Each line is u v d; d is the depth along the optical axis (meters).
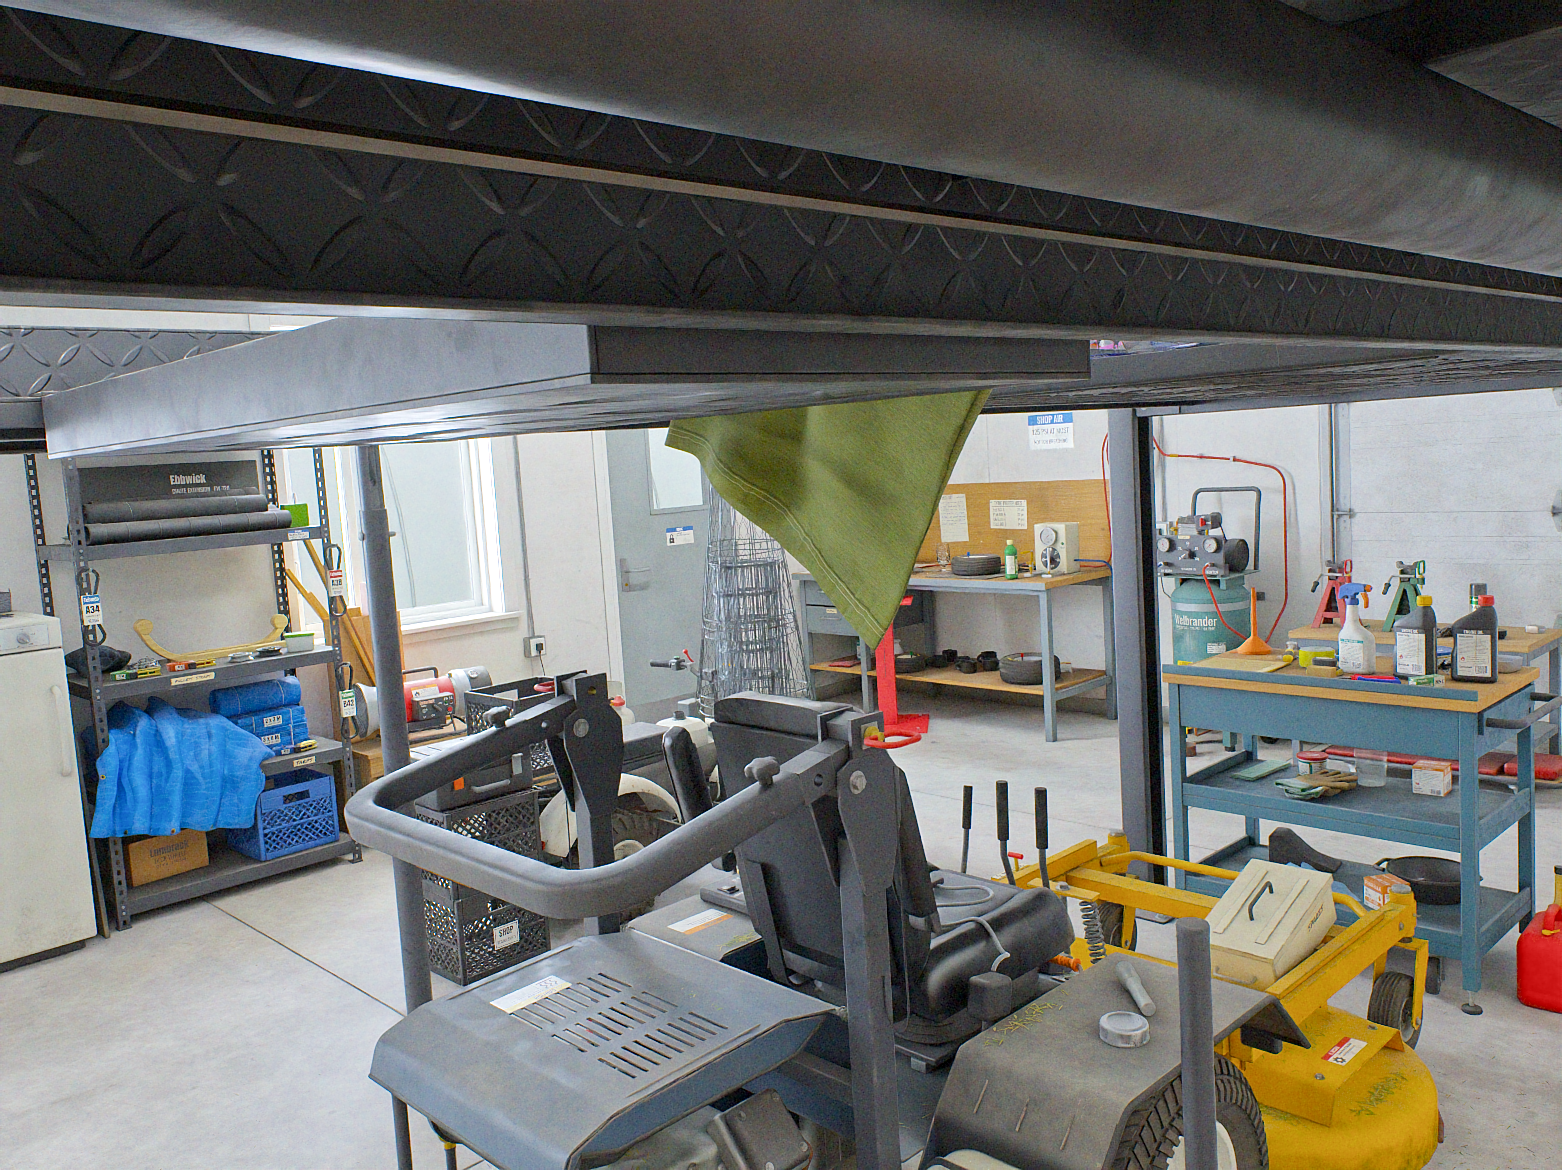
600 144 0.537
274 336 0.839
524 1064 1.769
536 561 6.499
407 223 0.476
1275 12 0.392
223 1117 3.210
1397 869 3.814
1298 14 0.412
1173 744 3.874
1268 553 6.307
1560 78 0.665
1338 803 3.687
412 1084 1.841
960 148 0.319
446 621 6.148
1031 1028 2.102
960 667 7.215
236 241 0.432
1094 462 6.959
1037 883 2.842
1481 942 3.349
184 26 0.198
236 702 5.177
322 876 5.098
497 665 6.354
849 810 1.753
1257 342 0.955
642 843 4.387
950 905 2.437
